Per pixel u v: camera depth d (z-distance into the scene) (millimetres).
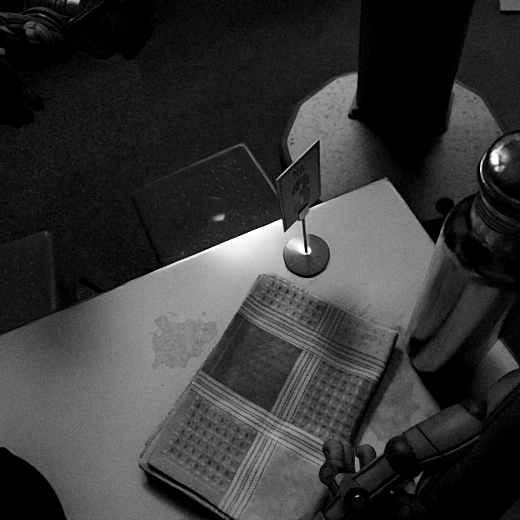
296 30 1947
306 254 571
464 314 355
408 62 1129
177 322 558
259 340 520
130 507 465
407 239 575
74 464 492
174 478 450
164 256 919
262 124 1704
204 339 543
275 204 949
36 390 537
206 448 468
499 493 306
